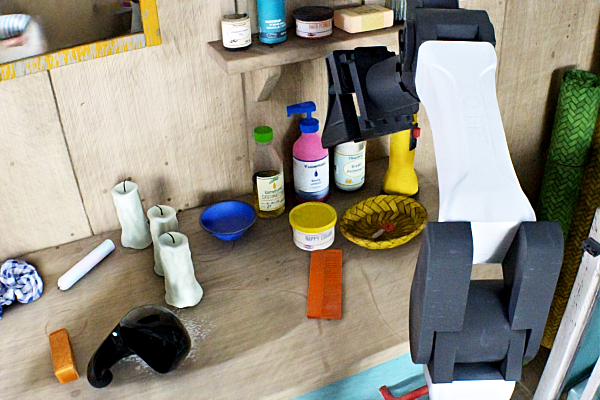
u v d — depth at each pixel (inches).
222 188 43.12
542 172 58.88
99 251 37.16
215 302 33.95
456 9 19.14
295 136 43.54
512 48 48.24
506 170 14.99
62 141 35.88
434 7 21.17
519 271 14.04
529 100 52.46
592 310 39.46
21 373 29.16
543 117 54.57
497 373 15.66
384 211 40.44
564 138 51.20
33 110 33.99
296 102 42.07
